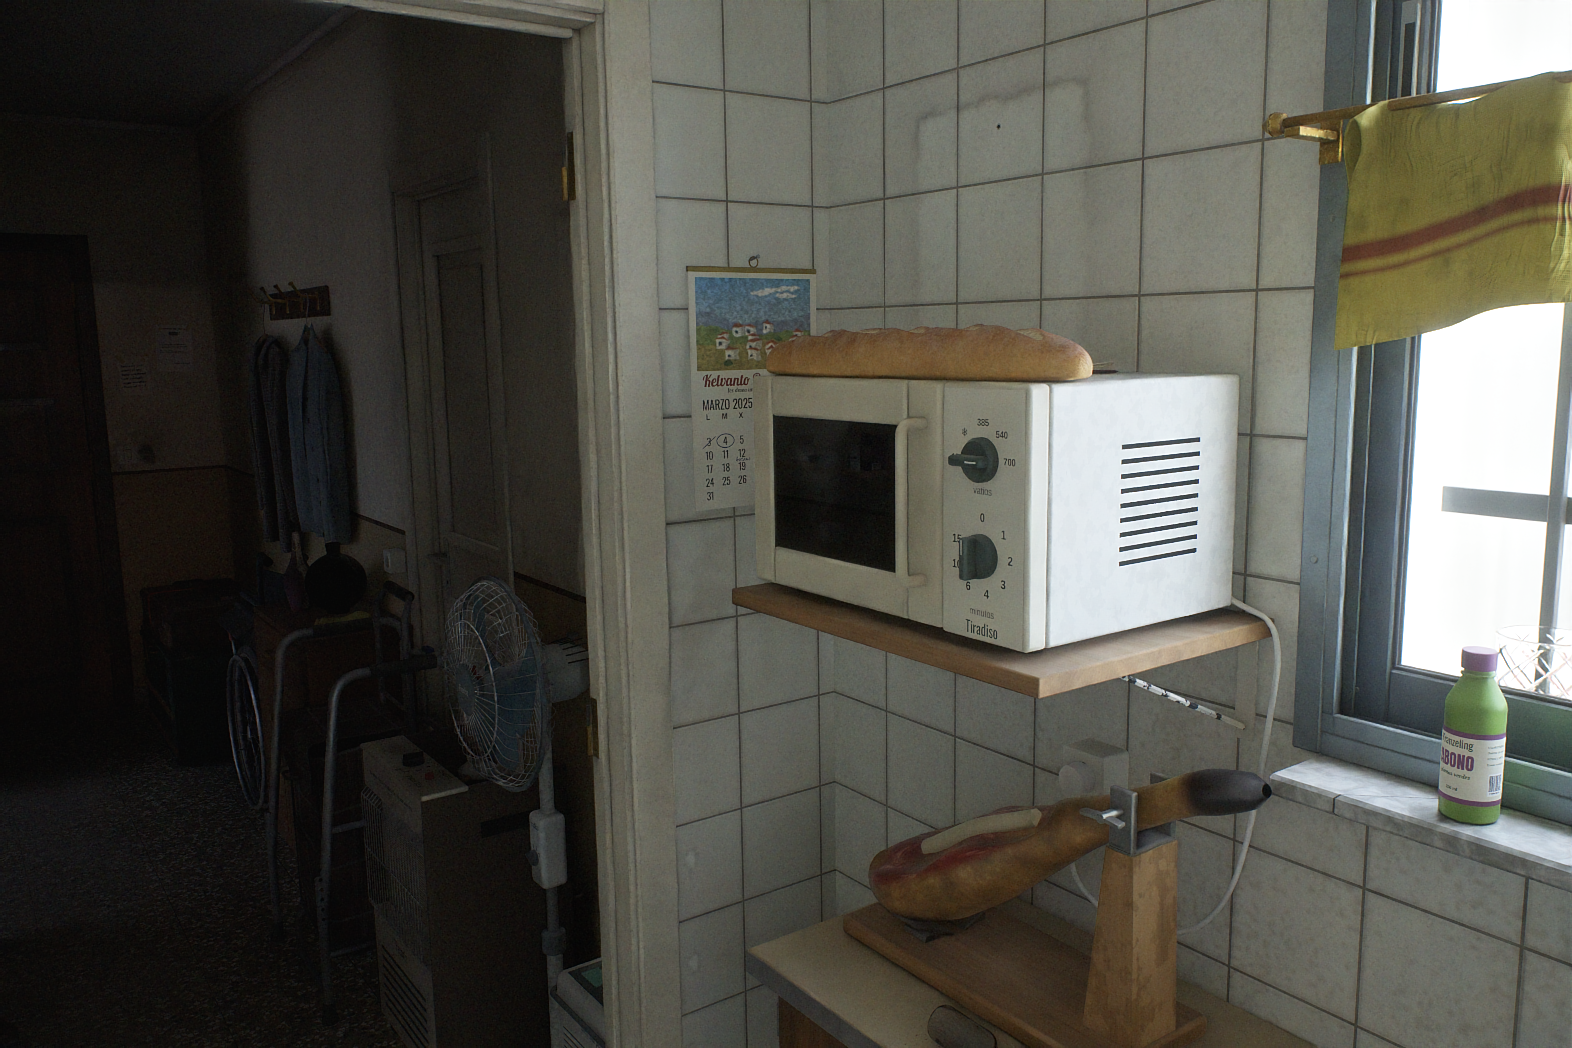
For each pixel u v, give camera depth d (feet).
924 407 3.842
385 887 9.347
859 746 6.192
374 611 10.721
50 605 17.488
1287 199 3.986
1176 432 3.889
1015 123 4.912
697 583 5.753
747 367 5.732
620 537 5.475
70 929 11.253
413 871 8.572
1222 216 4.188
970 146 5.130
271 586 13.463
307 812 10.104
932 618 3.913
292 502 14.594
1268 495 4.153
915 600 3.973
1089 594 3.728
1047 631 3.640
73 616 17.664
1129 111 4.457
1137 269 4.499
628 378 5.366
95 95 15.490
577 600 8.774
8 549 17.109
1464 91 3.269
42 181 16.873
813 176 5.879
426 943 8.684
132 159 17.479
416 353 11.330
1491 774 3.427
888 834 6.070
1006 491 3.585
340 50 11.959
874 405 4.042
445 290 10.772
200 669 15.477
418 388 11.379
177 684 15.338
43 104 16.013
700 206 5.531
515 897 8.531
